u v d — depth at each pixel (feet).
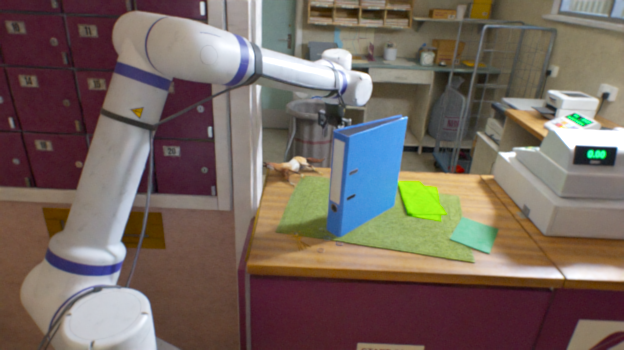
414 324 3.945
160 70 2.761
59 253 2.820
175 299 5.041
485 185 5.226
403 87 14.829
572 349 4.039
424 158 13.794
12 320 5.221
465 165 12.292
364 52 14.336
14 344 5.395
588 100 7.582
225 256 4.764
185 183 4.346
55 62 3.841
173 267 4.840
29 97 3.984
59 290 2.823
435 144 12.913
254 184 4.380
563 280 3.614
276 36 14.421
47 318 2.752
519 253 3.916
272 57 3.136
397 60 13.694
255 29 3.729
